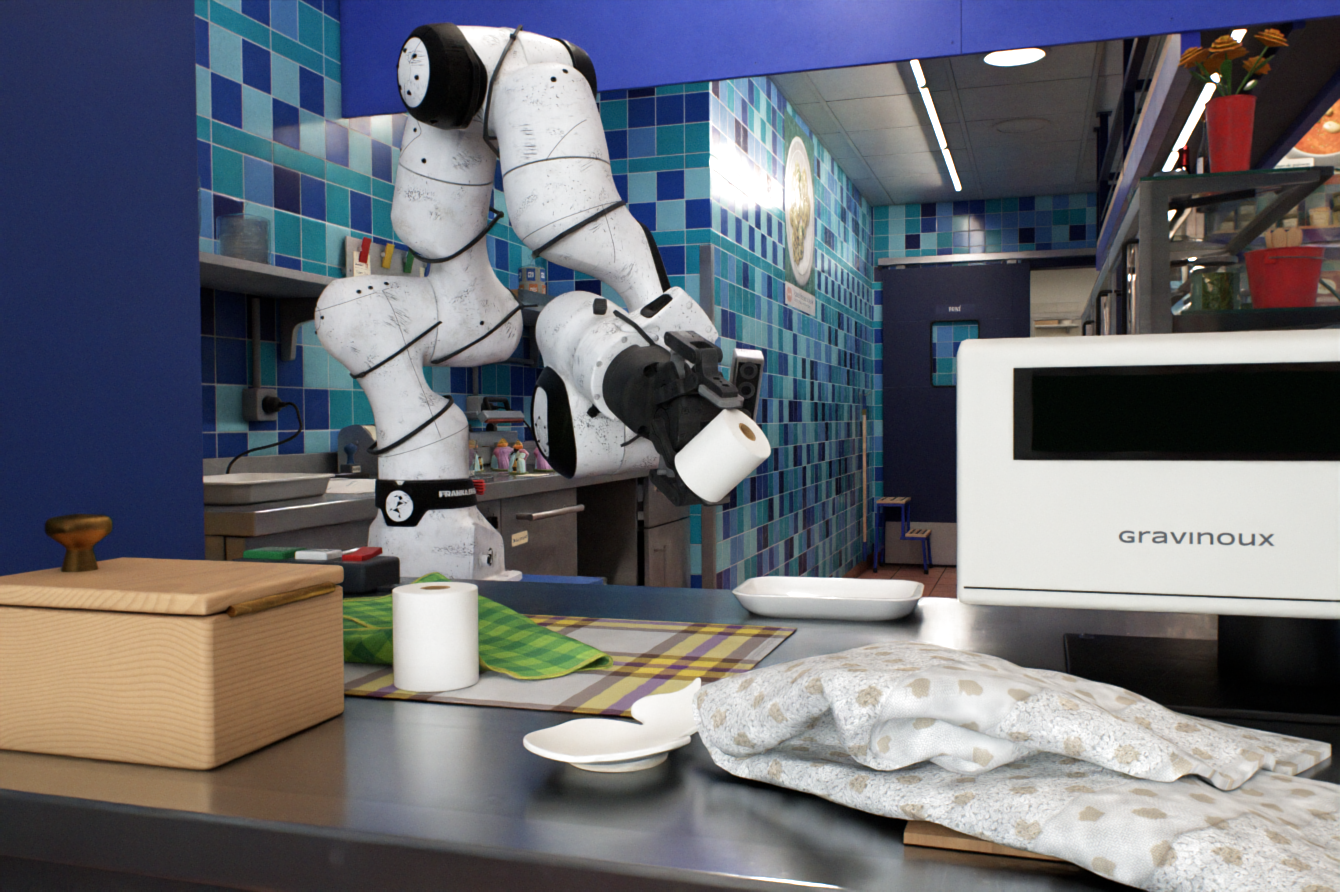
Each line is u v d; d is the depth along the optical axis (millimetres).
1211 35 2531
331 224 2995
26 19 993
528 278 3857
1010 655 759
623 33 2787
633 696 648
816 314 6031
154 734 527
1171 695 626
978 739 433
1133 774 416
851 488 7167
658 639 815
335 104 3012
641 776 508
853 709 428
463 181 1289
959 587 629
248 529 1790
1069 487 609
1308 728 577
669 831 440
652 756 496
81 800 484
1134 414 596
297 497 2058
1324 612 574
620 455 1121
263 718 554
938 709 423
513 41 1182
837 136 6027
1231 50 2270
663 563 3799
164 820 469
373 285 1343
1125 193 3945
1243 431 581
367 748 555
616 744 537
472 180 1295
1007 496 619
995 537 621
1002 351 619
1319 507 573
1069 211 7620
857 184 7270
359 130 3119
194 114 1191
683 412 937
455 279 1352
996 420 619
